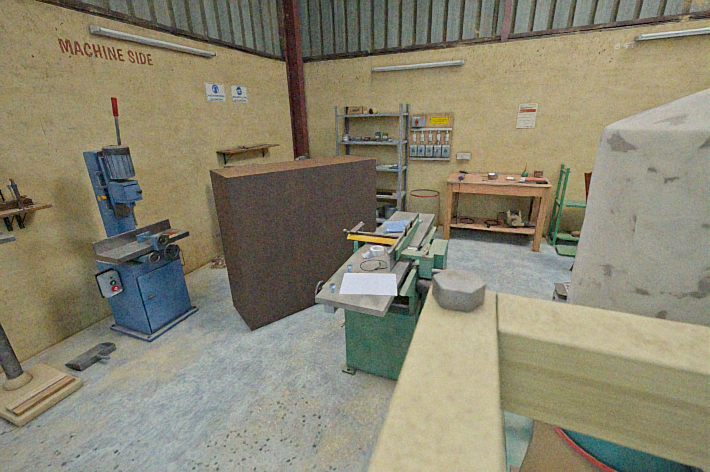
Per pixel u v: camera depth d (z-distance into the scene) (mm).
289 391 2036
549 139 4067
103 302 2828
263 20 4502
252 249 2432
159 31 3054
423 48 4298
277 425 1816
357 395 1993
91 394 2066
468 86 4217
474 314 399
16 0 2151
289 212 2543
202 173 3666
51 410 1964
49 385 2050
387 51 4496
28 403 1925
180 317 2783
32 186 2311
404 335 1931
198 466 1618
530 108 4034
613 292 821
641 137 720
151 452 1694
